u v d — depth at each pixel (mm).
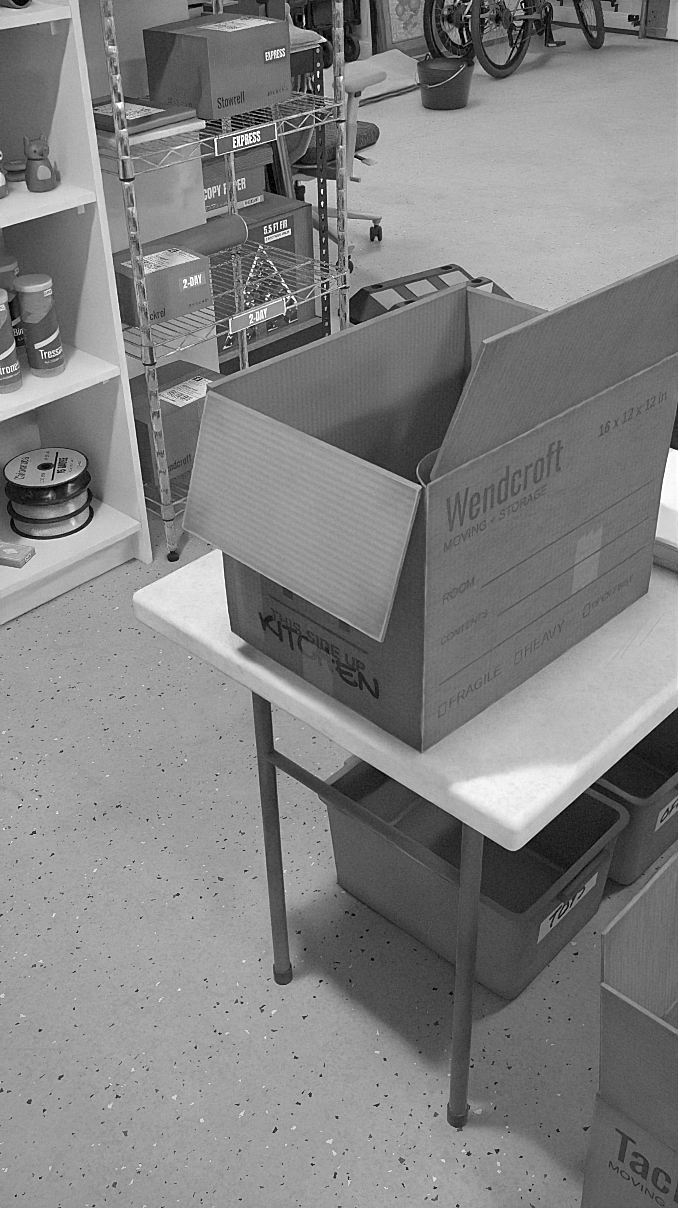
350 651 1268
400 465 1538
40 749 2392
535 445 1168
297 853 2142
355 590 1140
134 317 2714
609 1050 1192
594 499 1293
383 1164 1659
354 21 7924
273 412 1338
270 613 1354
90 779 2316
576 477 1248
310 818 2213
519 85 7295
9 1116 1734
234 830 2193
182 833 2191
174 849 2158
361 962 1942
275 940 1855
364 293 4187
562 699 1319
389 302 4209
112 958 1962
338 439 1433
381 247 4870
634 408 1275
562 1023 1838
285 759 1620
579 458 1236
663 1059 1123
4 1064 1805
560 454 1207
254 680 1391
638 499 1367
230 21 2722
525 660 1329
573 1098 1734
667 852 2121
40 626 2741
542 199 5353
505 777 1219
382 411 1470
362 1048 1811
